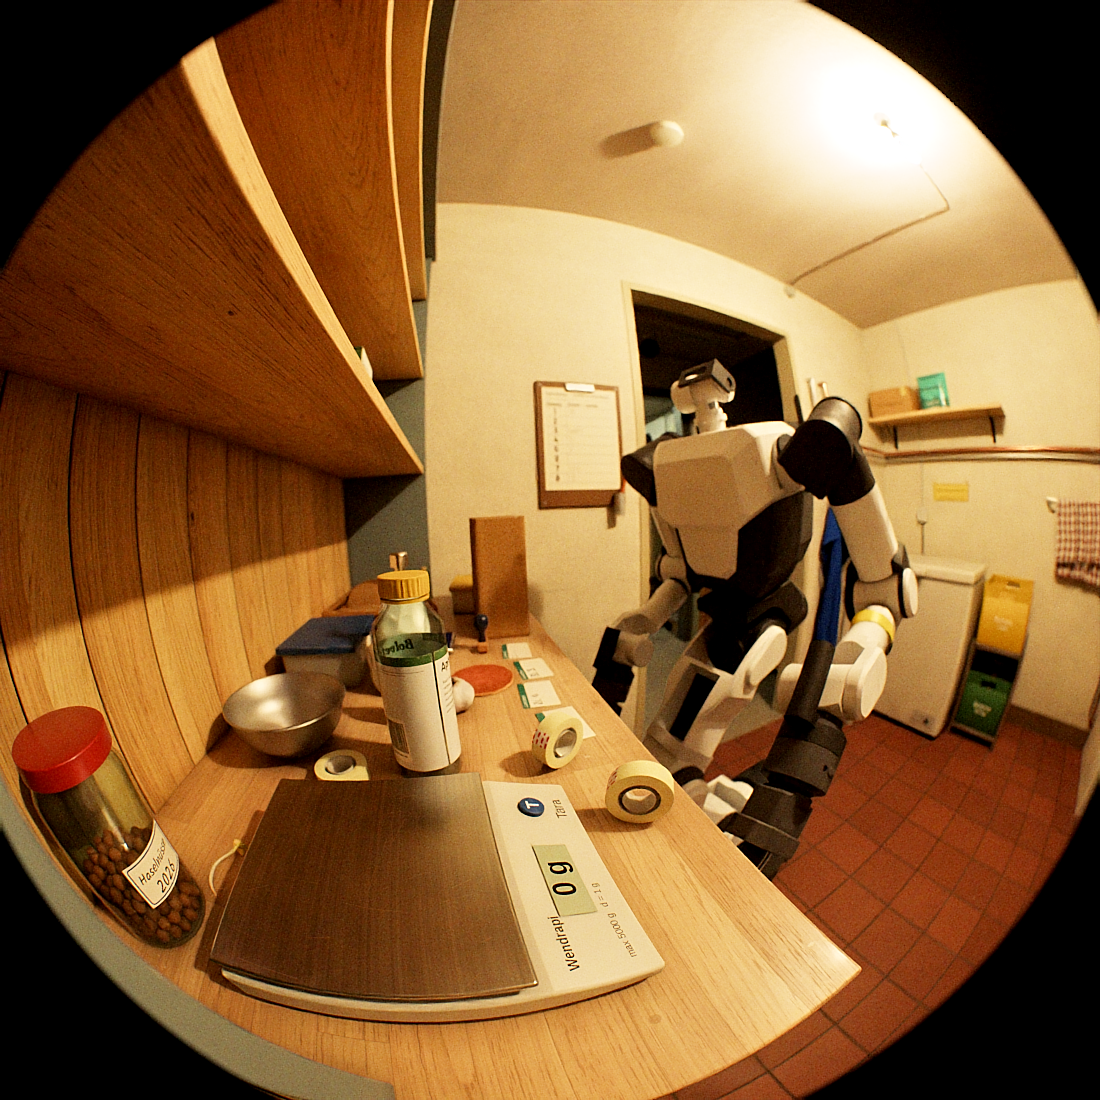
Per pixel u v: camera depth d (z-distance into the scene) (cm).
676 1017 7.0
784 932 10.6
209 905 9.7
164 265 7.1
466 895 14.0
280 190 22.8
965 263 48.6
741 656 63.4
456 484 112.8
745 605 62.1
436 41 17.6
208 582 34.6
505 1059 5.2
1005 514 82.9
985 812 36.4
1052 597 48.4
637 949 11.6
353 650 49.1
